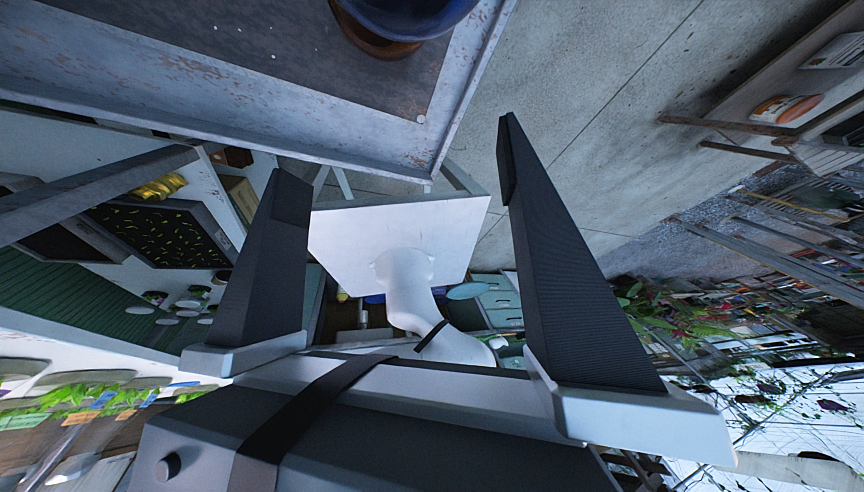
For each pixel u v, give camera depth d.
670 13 0.712
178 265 0.607
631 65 0.826
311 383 0.060
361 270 0.573
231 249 0.613
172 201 0.457
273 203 0.084
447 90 0.254
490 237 1.726
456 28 0.205
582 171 1.264
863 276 3.677
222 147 0.468
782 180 1.681
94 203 0.248
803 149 0.744
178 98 0.222
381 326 1.942
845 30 0.717
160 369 0.397
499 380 0.061
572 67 0.801
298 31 0.191
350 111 0.257
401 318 0.383
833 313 7.571
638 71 0.849
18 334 0.201
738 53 0.849
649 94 0.934
